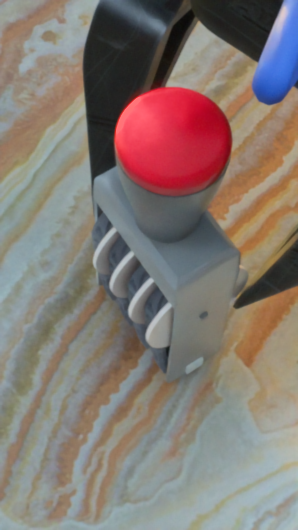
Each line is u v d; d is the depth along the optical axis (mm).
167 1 362
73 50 499
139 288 396
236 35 267
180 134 347
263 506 419
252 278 415
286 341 447
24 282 451
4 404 429
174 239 378
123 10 359
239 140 485
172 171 341
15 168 472
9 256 455
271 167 480
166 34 363
